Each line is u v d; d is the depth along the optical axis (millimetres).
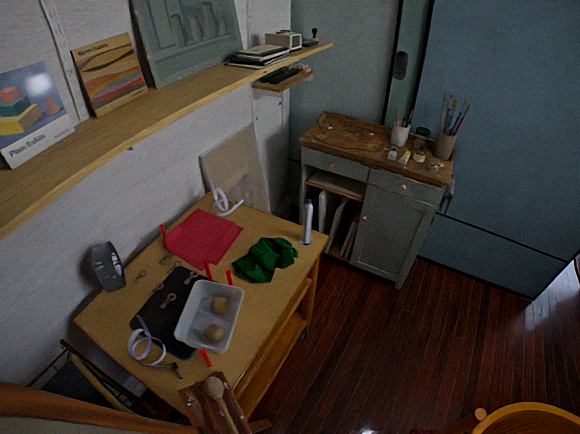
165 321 780
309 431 1149
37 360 706
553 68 906
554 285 1666
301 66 1398
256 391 1137
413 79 1285
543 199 1225
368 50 1329
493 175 1316
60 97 586
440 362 1367
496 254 1554
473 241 1594
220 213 1095
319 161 1438
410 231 1418
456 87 1176
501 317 1530
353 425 1163
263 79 1257
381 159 1283
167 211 1099
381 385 1303
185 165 1104
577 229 1194
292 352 1447
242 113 1307
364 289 1729
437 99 1256
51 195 445
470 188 1426
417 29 1130
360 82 1455
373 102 1488
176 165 1061
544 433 568
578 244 1230
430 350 1424
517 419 578
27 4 448
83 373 599
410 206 1330
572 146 1020
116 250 925
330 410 1223
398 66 1287
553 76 921
